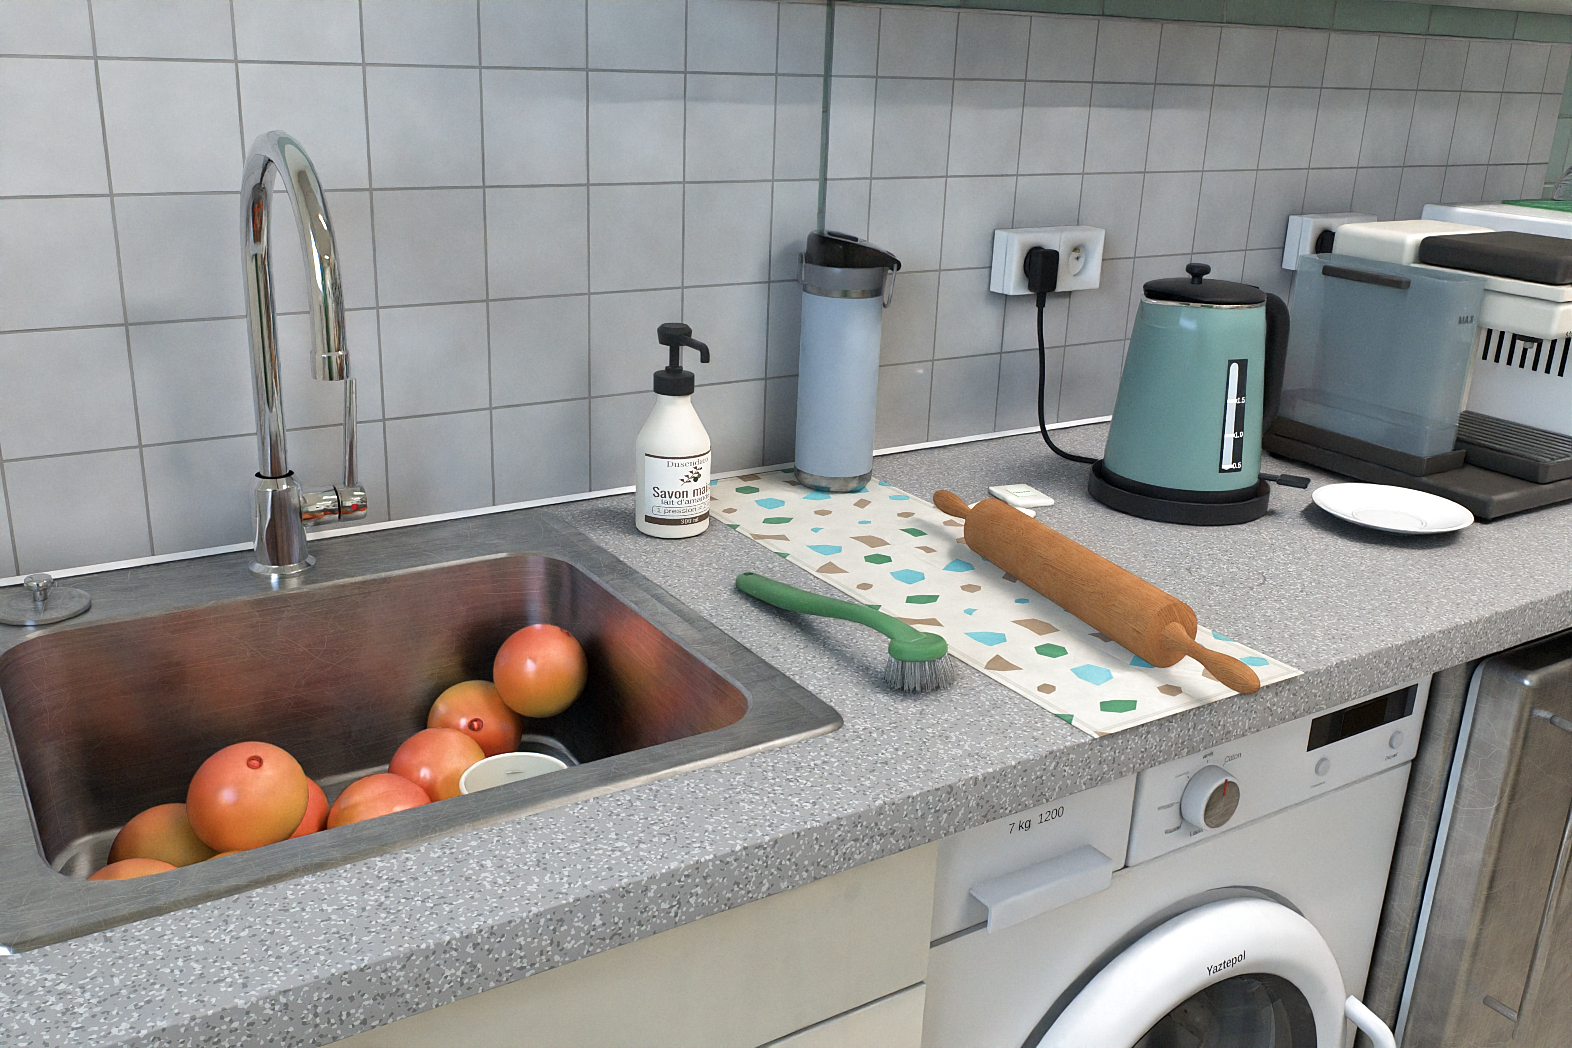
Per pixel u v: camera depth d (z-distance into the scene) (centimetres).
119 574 114.2
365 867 76.7
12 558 111.7
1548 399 167.2
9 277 105.8
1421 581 125.4
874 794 86.2
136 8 105.2
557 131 125.7
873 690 100.1
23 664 102.7
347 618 116.2
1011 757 91.4
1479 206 176.1
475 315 126.6
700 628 108.6
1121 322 171.7
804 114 139.0
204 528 119.2
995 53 149.5
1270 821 122.4
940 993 104.8
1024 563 117.2
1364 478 152.1
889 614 113.3
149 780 110.5
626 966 83.3
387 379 124.0
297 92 113.0
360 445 124.4
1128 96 161.5
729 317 141.2
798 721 94.6
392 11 115.1
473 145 122.0
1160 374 136.8
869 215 146.8
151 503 116.2
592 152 128.1
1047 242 156.2
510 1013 79.7
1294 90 176.3
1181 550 130.8
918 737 93.5
